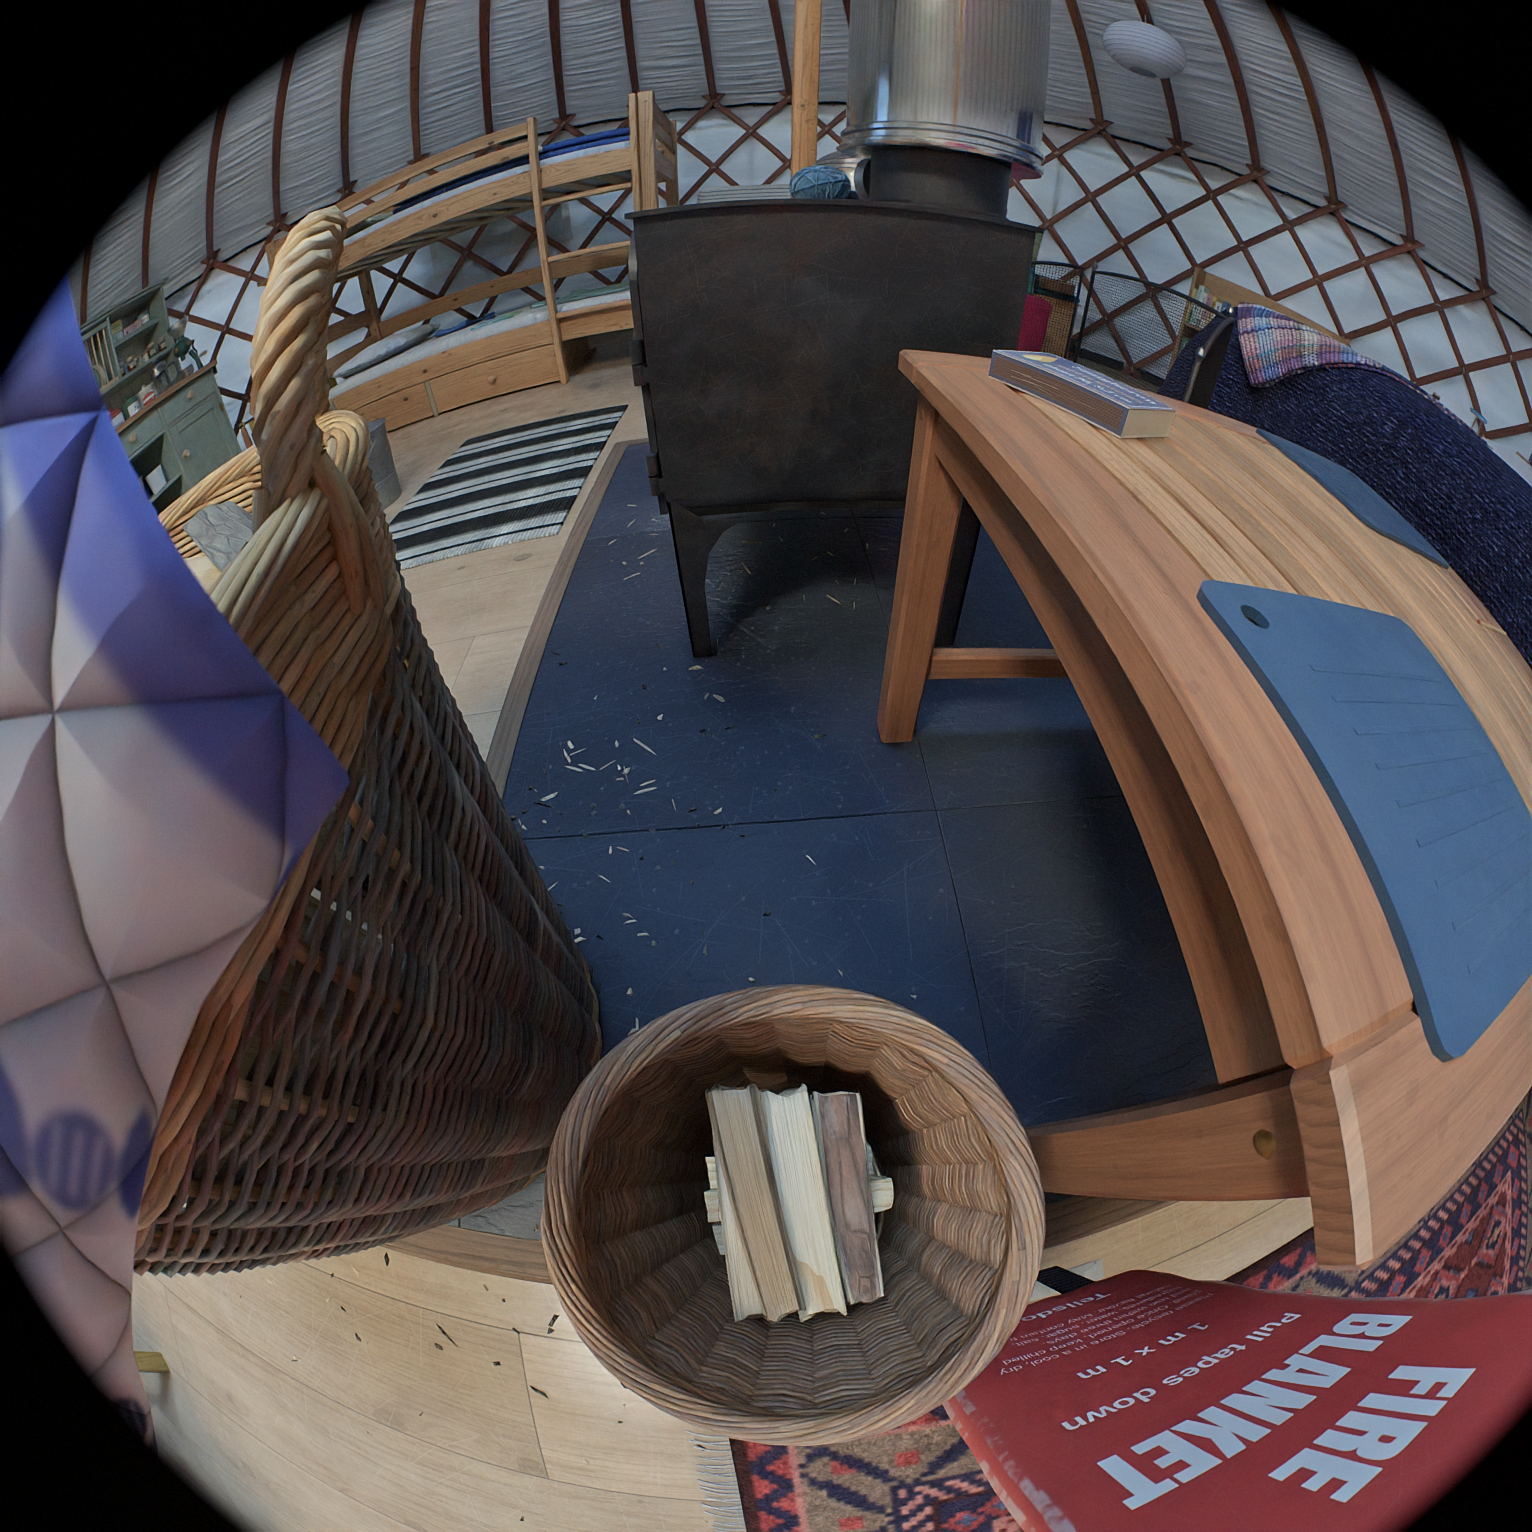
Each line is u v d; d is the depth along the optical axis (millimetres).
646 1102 259
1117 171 1313
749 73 1084
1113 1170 194
